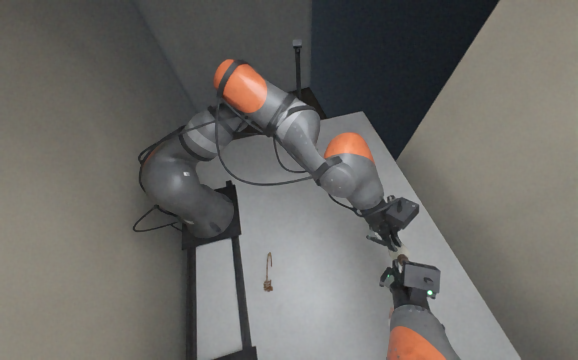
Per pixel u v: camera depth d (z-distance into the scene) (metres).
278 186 1.168
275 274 0.935
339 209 1.080
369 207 0.553
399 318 0.422
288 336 0.817
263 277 0.931
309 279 0.918
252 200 1.130
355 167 0.493
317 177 0.504
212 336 0.829
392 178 1.161
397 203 0.512
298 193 1.139
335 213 1.070
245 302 0.864
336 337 0.809
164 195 0.667
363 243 0.987
